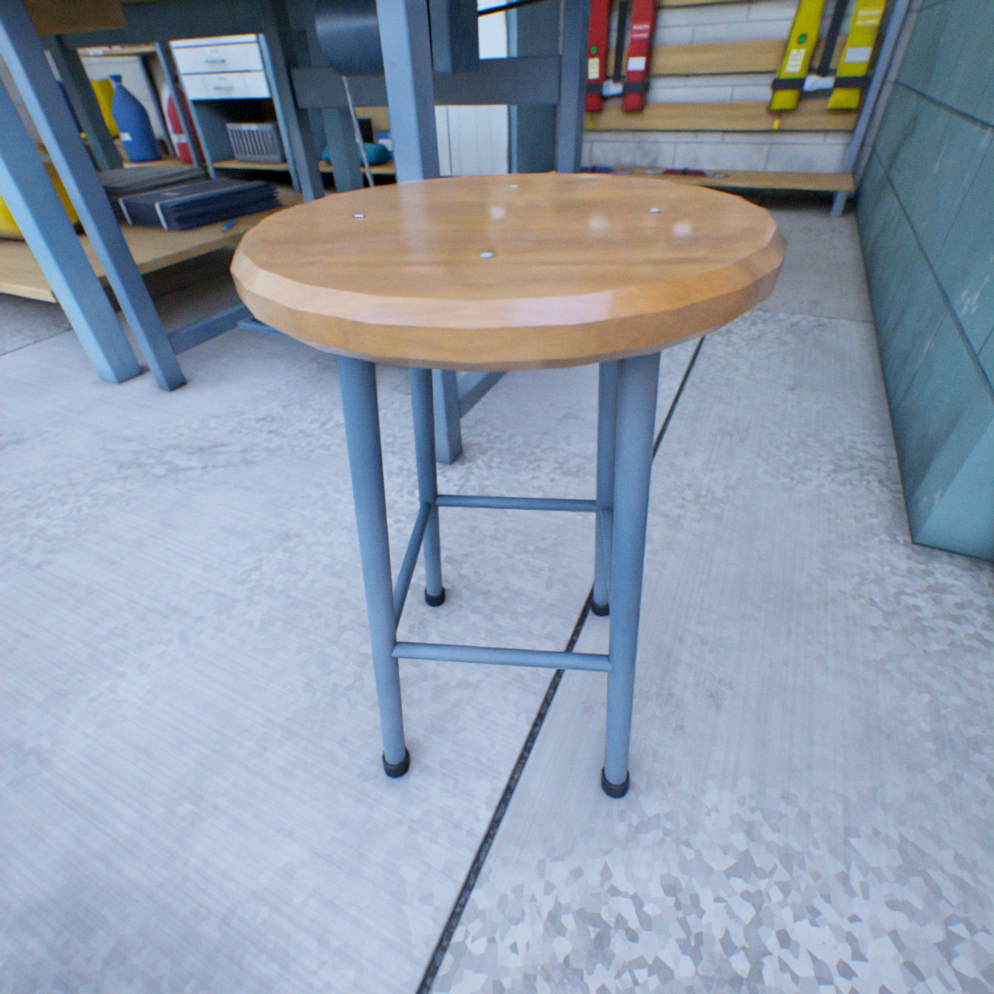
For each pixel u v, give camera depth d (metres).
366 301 0.216
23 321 1.668
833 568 0.757
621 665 0.420
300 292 0.230
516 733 0.587
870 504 0.860
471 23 0.818
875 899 0.462
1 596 0.772
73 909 0.477
